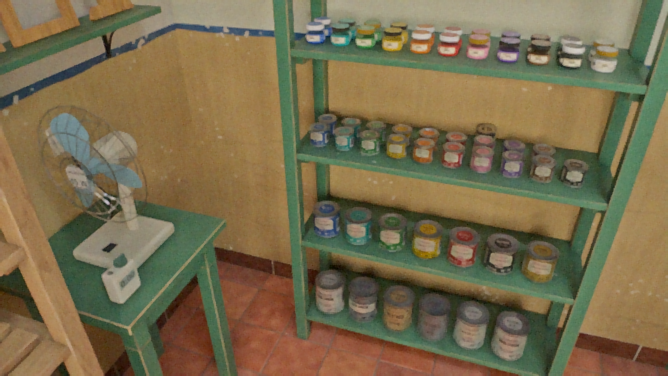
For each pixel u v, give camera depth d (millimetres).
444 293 1949
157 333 1829
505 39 1204
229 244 2258
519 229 1703
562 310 1761
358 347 1904
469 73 1190
